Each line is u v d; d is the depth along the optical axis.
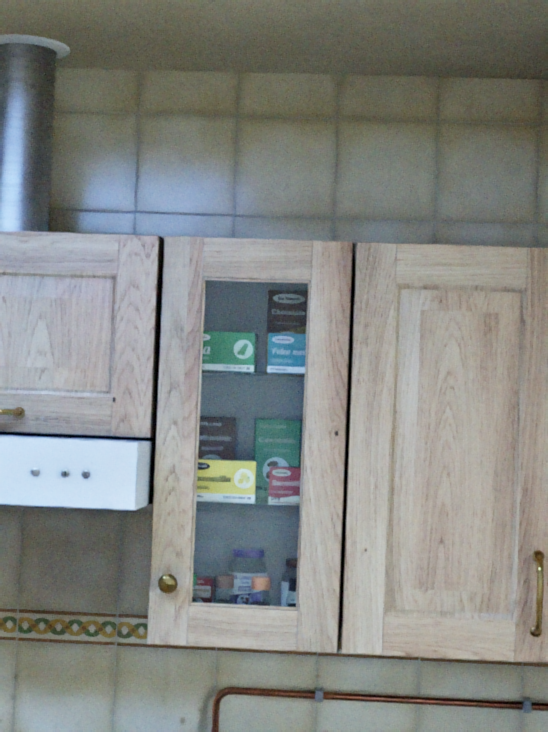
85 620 2.845
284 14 2.452
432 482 2.484
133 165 2.876
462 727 2.790
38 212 2.685
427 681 2.798
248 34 2.588
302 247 2.513
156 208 2.869
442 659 2.798
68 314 2.535
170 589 2.472
